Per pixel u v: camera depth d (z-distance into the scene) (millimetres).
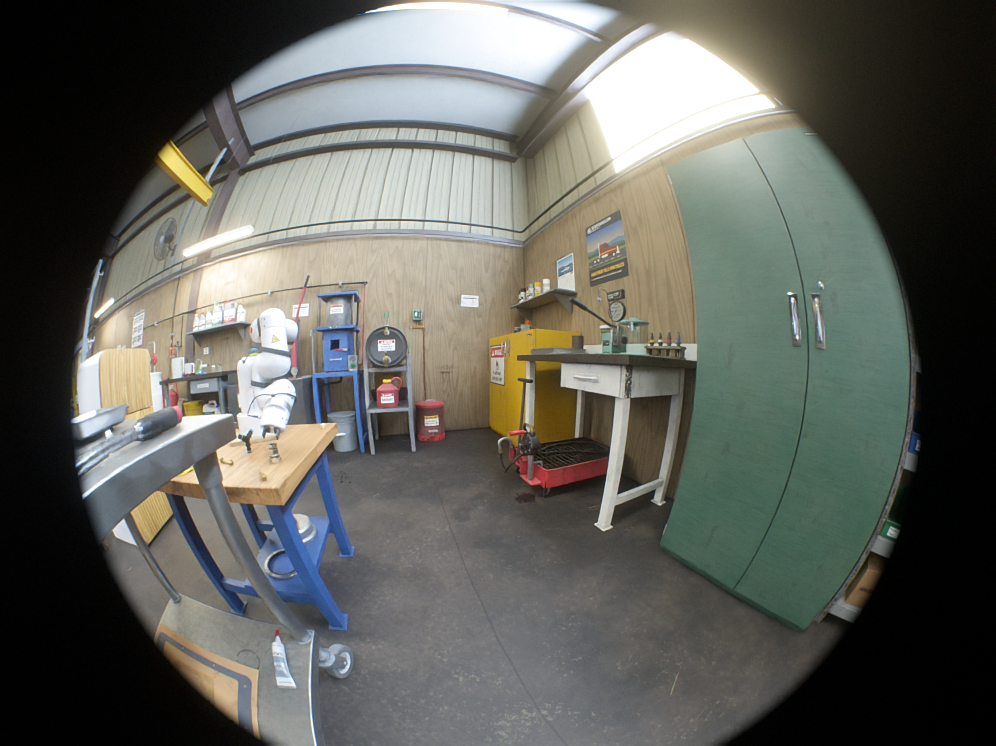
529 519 1315
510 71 1207
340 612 566
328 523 868
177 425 172
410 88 1380
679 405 1231
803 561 278
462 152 2610
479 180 2811
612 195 1494
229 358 1977
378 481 1705
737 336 618
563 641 554
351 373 2112
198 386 1402
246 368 610
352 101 1314
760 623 303
